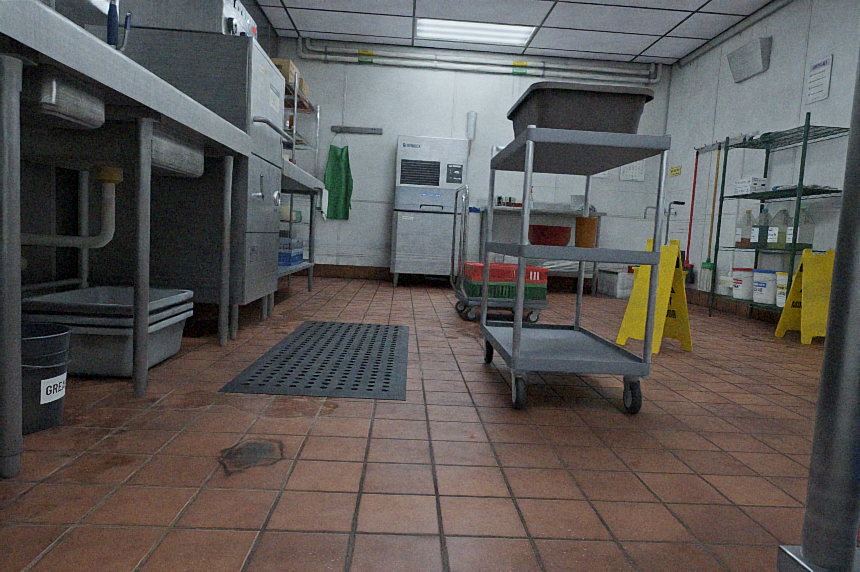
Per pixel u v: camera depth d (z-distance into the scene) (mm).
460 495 1190
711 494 1264
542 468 1357
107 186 2054
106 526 994
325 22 5745
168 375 1991
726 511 1185
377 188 6451
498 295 3761
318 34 6113
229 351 2423
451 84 6386
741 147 4589
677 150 6234
